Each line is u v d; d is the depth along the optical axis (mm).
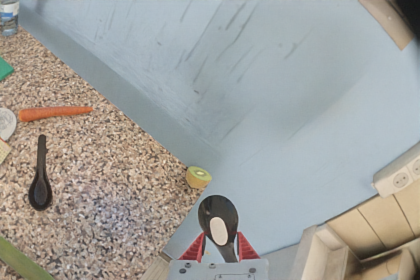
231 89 466
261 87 427
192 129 589
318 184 473
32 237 343
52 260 339
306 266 456
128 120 553
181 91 537
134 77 586
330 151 414
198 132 585
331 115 373
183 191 513
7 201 352
